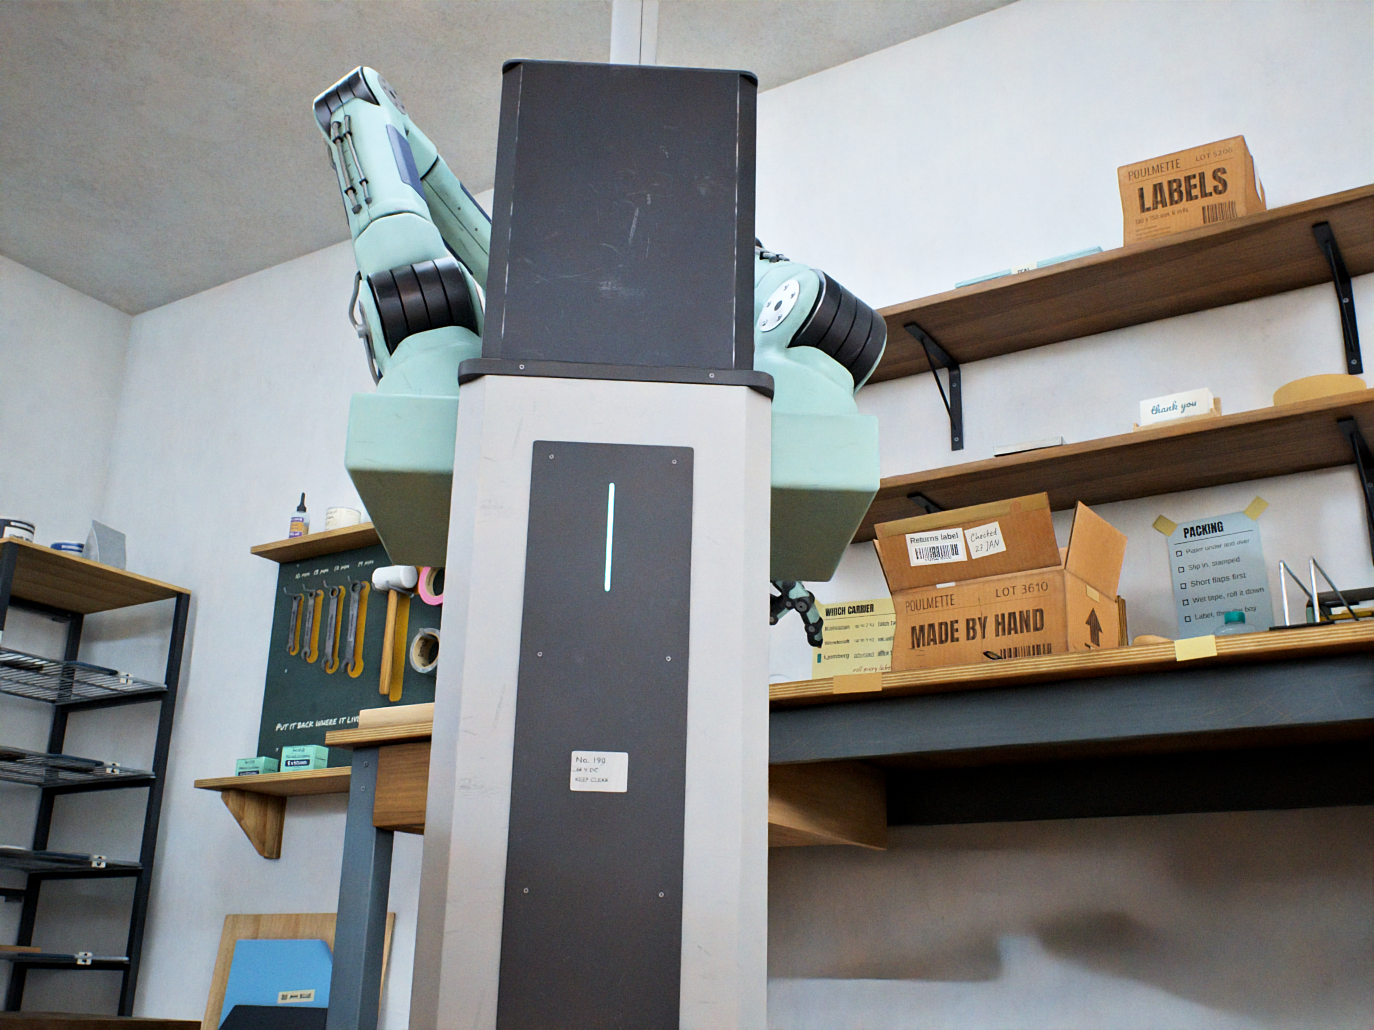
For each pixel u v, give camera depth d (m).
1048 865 2.347
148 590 3.693
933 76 2.921
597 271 1.331
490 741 1.175
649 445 1.260
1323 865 2.125
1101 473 2.325
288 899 3.271
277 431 3.769
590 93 1.391
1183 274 2.346
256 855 3.369
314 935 3.181
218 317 4.059
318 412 3.698
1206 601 2.325
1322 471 2.284
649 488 1.248
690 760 1.178
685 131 1.383
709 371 1.286
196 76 3.164
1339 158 2.410
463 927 1.128
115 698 3.735
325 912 3.198
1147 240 2.282
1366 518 2.228
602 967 1.122
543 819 1.155
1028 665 1.746
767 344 1.582
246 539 3.715
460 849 1.147
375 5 2.921
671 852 1.152
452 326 1.556
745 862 1.159
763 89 3.155
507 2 2.902
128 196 3.651
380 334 1.547
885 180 2.914
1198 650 1.639
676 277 1.333
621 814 1.159
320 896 3.219
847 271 2.903
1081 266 2.333
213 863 3.442
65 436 4.049
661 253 1.340
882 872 2.502
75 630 3.922
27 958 3.522
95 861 3.378
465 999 1.112
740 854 1.157
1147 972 2.218
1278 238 2.230
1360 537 2.225
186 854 3.503
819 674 2.678
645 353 1.308
